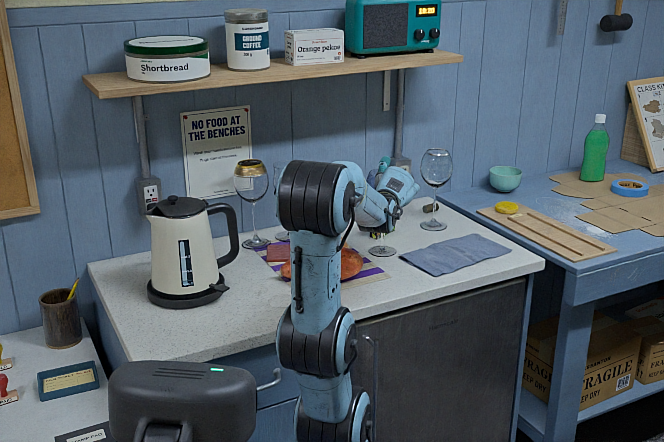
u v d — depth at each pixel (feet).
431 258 6.083
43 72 5.430
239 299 5.465
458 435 6.471
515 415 6.823
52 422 4.893
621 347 7.225
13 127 5.408
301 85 6.449
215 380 2.289
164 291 5.336
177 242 5.202
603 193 7.577
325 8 6.307
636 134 8.471
